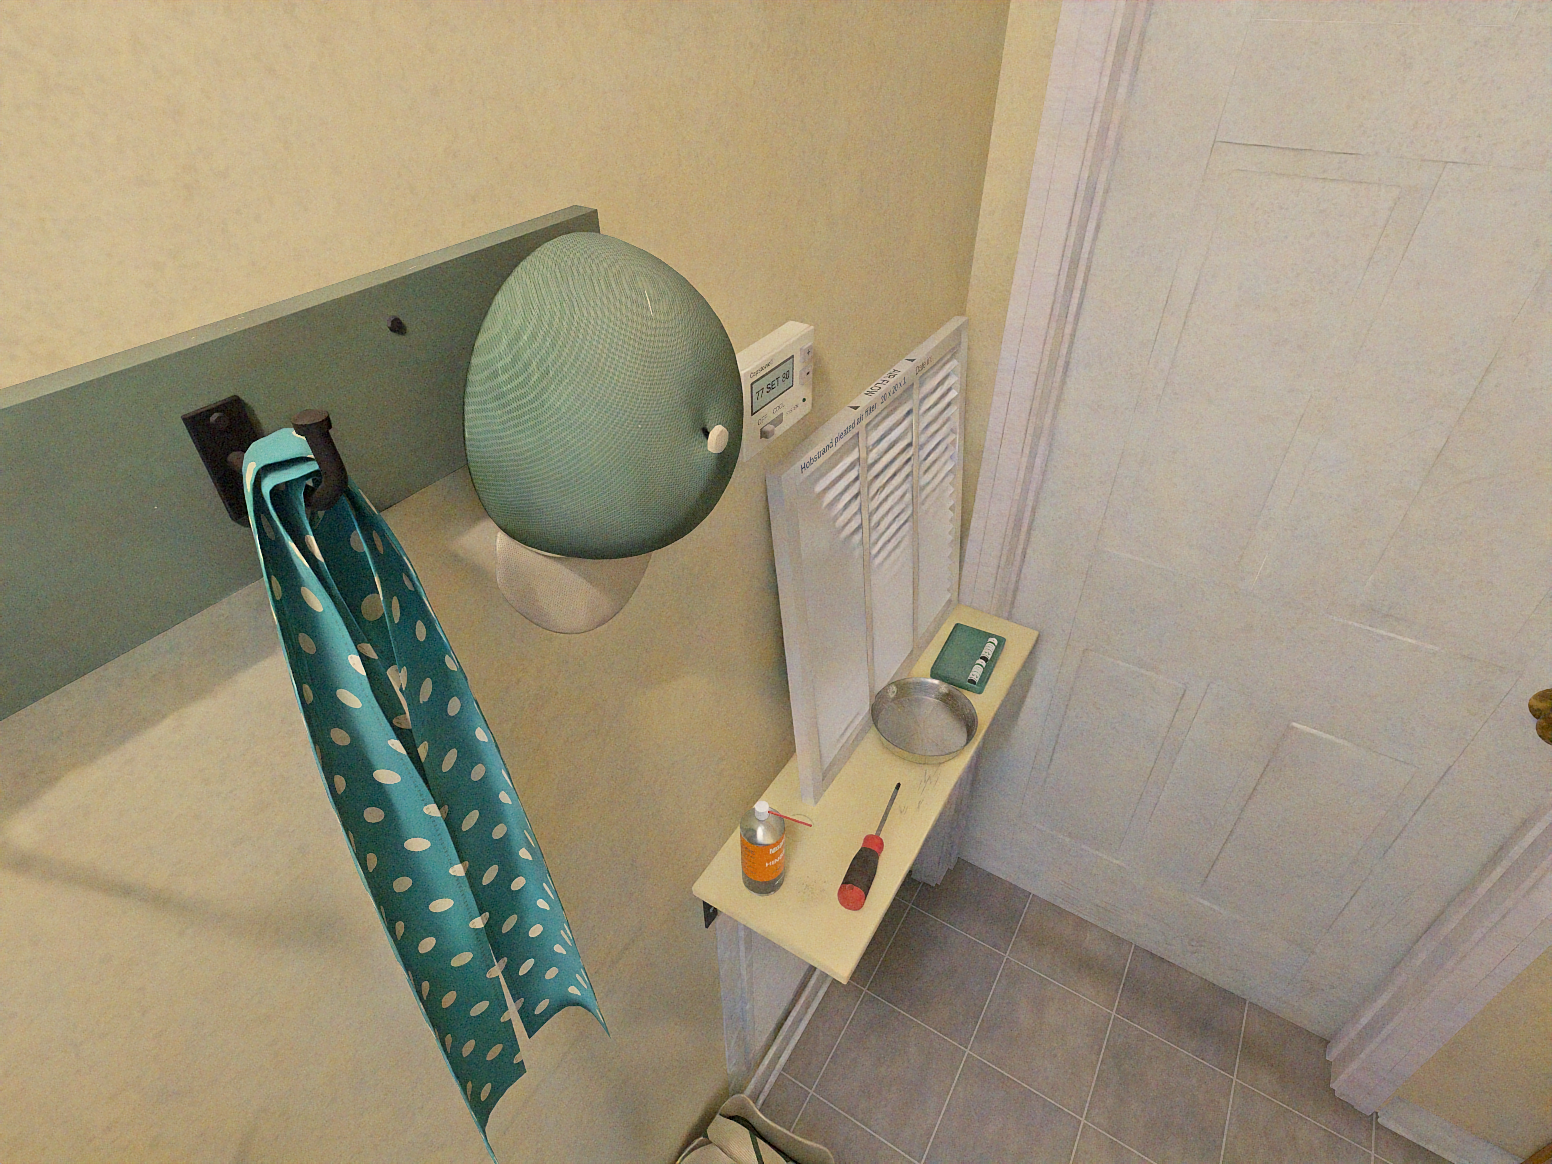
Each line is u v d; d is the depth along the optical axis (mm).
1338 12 924
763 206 696
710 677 895
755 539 880
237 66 349
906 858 1064
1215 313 1129
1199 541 1306
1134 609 1425
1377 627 1241
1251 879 1605
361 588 419
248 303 380
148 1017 457
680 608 793
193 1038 486
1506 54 873
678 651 817
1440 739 1274
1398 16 903
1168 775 1583
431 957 544
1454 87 903
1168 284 1137
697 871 1038
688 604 804
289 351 383
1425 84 913
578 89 498
